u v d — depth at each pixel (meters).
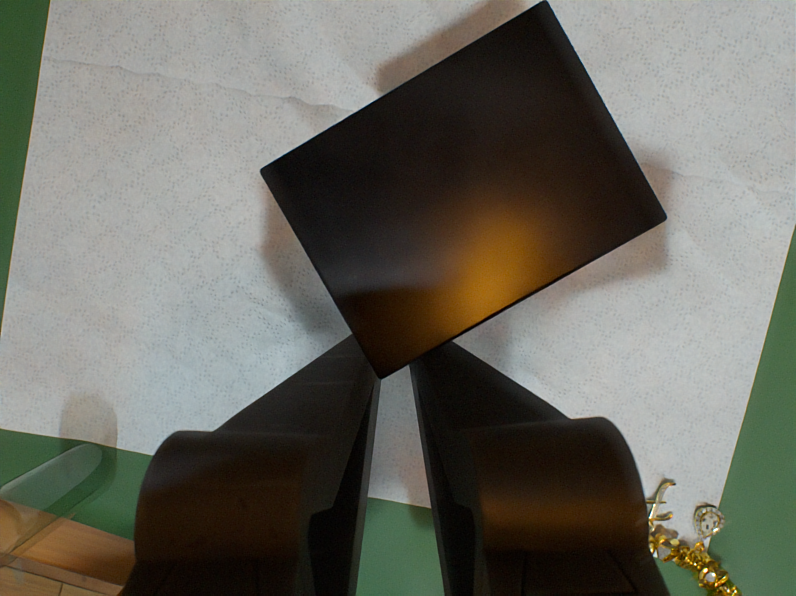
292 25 0.245
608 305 0.249
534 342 0.250
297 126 0.248
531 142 0.106
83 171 0.252
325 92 0.246
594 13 0.241
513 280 0.108
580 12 0.241
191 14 0.246
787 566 0.254
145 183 0.251
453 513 0.108
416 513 0.257
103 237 0.253
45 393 0.258
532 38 0.105
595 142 0.106
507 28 0.105
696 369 0.249
